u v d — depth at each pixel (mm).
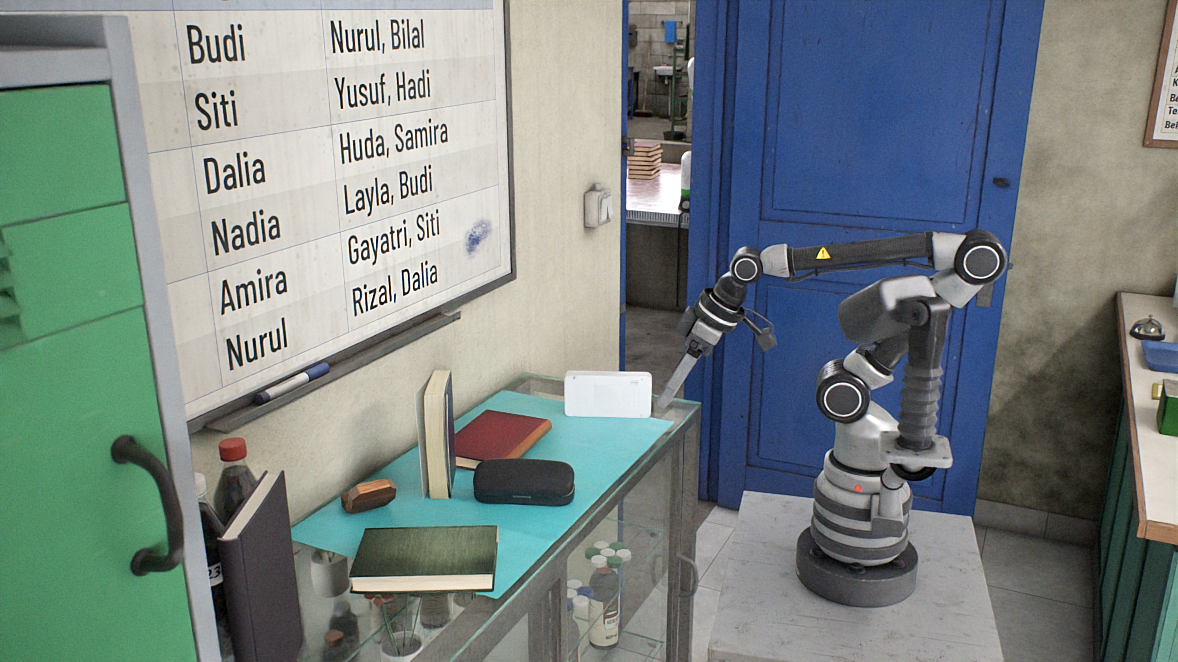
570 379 1847
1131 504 2443
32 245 602
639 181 5038
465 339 1874
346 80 1447
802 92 3041
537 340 2144
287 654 1143
